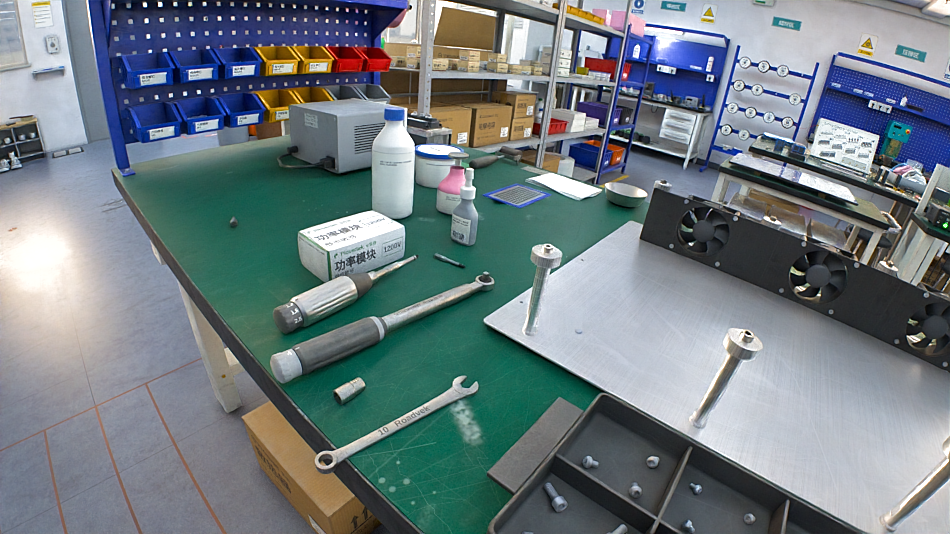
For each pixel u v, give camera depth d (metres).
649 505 0.275
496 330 0.460
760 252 0.566
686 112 4.795
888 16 3.270
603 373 0.394
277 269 0.535
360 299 0.491
